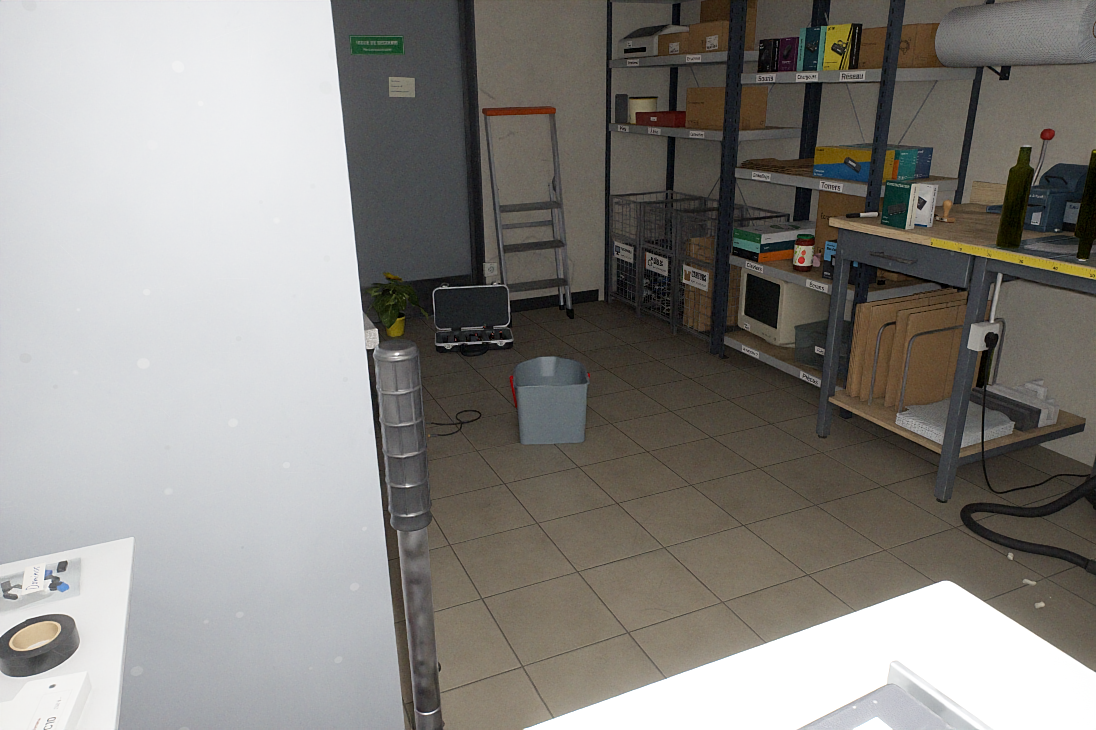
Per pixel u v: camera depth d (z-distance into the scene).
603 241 5.056
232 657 1.010
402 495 0.811
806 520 2.543
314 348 0.928
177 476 0.909
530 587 2.231
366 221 4.555
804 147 3.925
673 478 2.830
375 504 1.025
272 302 0.892
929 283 3.247
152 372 0.863
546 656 1.960
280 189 0.858
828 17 3.658
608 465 2.936
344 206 0.892
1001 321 3.097
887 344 2.967
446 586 2.243
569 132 4.729
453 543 2.453
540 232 4.856
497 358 4.114
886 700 0.184
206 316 0.868
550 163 4.742
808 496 2.689
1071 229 2.489
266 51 0.811
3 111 0.738
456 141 4.623
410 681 1.886
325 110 0.852
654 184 5.079
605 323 4.680
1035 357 2.990
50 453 0.846
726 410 3.406
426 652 0.887
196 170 0.819
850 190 3.075
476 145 4.540
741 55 3.537
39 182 0.767
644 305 4.724
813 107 3.821
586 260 5.049
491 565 2.337
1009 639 0.299
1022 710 0.265
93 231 0.798
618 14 4.625
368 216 4.551
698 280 4.140
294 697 1.066
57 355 0.820
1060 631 2.012
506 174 4.650
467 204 4.770
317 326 0.922
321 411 0.956
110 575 0.779
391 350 0.759
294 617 1.028
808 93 3.834
